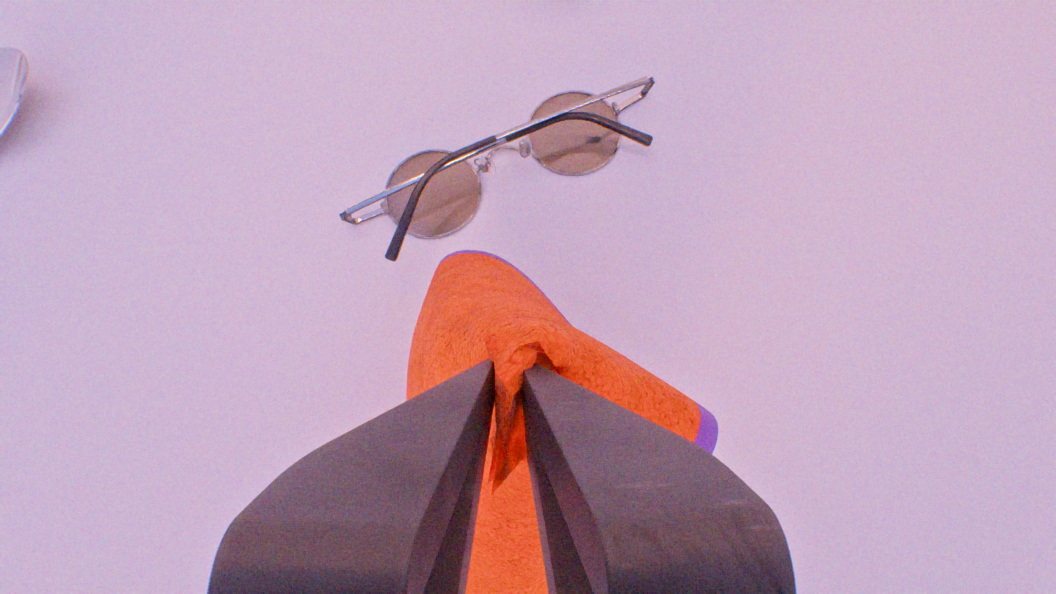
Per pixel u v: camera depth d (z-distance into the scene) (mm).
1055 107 289
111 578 247
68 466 260
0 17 328
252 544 68
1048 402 252
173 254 286
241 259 284
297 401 264
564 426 100
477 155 294
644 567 69
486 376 128
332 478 81
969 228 274
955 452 248
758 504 74
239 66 314
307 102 306
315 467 84
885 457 248
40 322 279
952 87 294
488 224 284
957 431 250
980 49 299
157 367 271
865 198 280
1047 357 257
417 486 80
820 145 288
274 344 272
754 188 284
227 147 301
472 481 119
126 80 314
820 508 244
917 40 302
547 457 106
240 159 299
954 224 275
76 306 281
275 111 306
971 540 238
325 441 259
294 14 322
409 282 277
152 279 283
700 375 260
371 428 98
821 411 254
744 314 267
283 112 305
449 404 111
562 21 314
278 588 67
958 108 291
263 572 67
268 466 257
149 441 262
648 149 291
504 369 131
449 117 301
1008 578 234
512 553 180
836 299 267
